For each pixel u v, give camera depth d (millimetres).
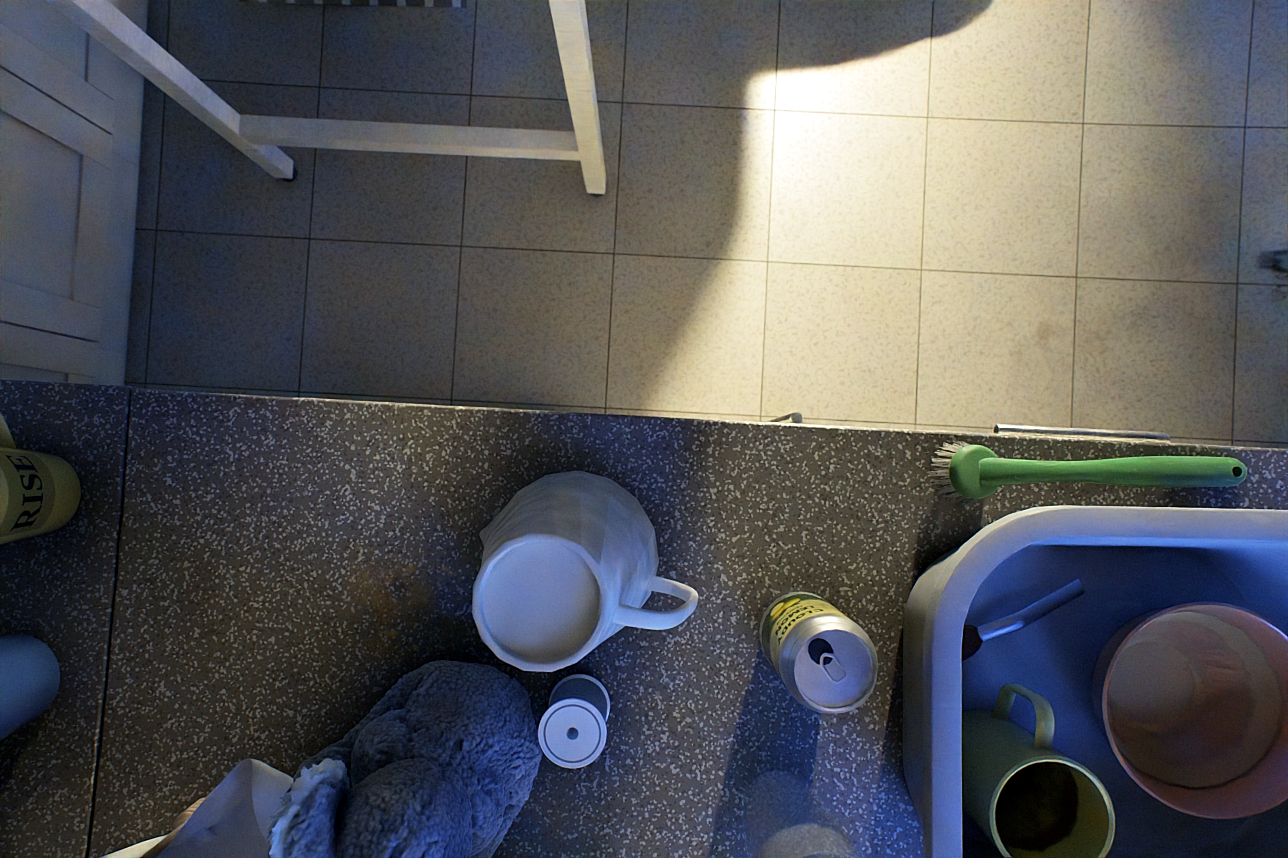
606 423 582
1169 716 560
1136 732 552
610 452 581
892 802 571
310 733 574
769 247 1505
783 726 573
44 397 584
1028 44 1519
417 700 513
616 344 1499
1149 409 1491
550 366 1498
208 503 581
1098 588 572
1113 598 572
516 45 1522
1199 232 1503
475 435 582
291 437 582
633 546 485
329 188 1513
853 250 1504
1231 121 1511
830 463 580
